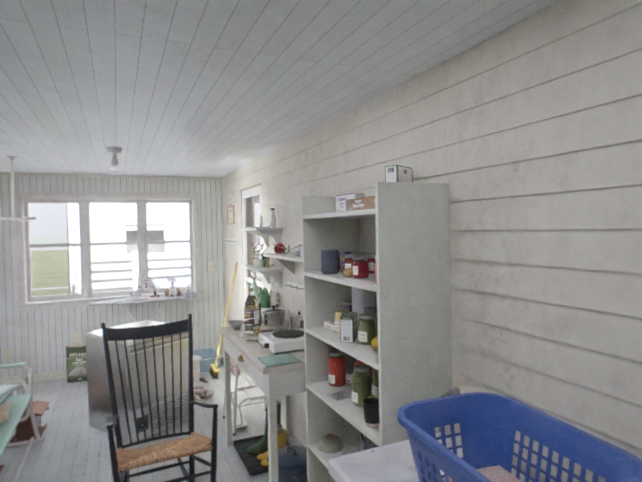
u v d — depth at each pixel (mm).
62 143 3463
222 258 5952
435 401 1413
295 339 2757
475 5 1425
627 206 1235
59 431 3847
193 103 2453
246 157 4331
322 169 3041
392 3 1401
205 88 2199
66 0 1340
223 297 5963
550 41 1432
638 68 1199
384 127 2330
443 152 1921
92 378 3859
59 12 1411
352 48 1747
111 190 5419
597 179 1307
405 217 1808
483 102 1698
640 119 1197
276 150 3901
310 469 2506
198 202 5822
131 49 1709
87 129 3014
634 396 1230
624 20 1229
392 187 1782
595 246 1321
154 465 3253
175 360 3888
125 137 3295
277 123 2962
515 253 1585
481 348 1746
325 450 2388
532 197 1519
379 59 1868
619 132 1246
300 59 1848
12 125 2858
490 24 1563
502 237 1641
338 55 1815
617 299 1265
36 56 1757
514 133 1578
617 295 1266
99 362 3791
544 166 1471
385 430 1783
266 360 2562
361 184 2561
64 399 4587
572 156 1381
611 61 1266
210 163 4668
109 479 3082
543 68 1461
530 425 1324
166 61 1838
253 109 2603
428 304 1857
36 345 5133
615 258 1267
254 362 2606
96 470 3202
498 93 1632
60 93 2227
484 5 1427
